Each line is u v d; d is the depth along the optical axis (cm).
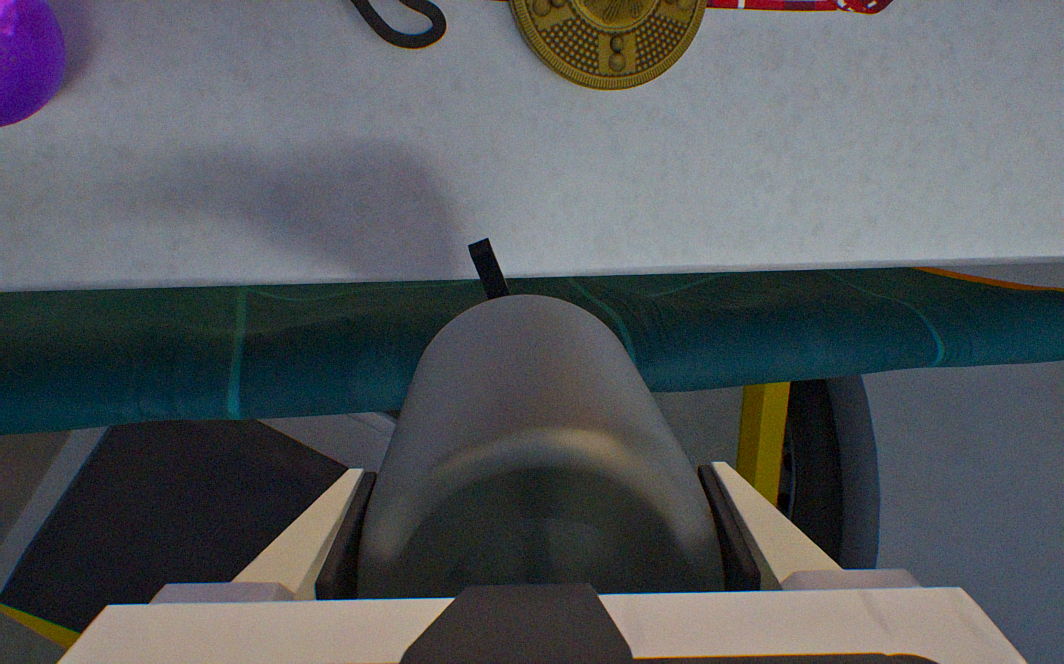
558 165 28.8
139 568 83.6
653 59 28.1
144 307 36.9
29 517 89.0
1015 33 32.9
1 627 105.8
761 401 124.4
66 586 82.0
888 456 112.2
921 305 43.7
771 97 30.5
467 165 27.9
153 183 25.3
